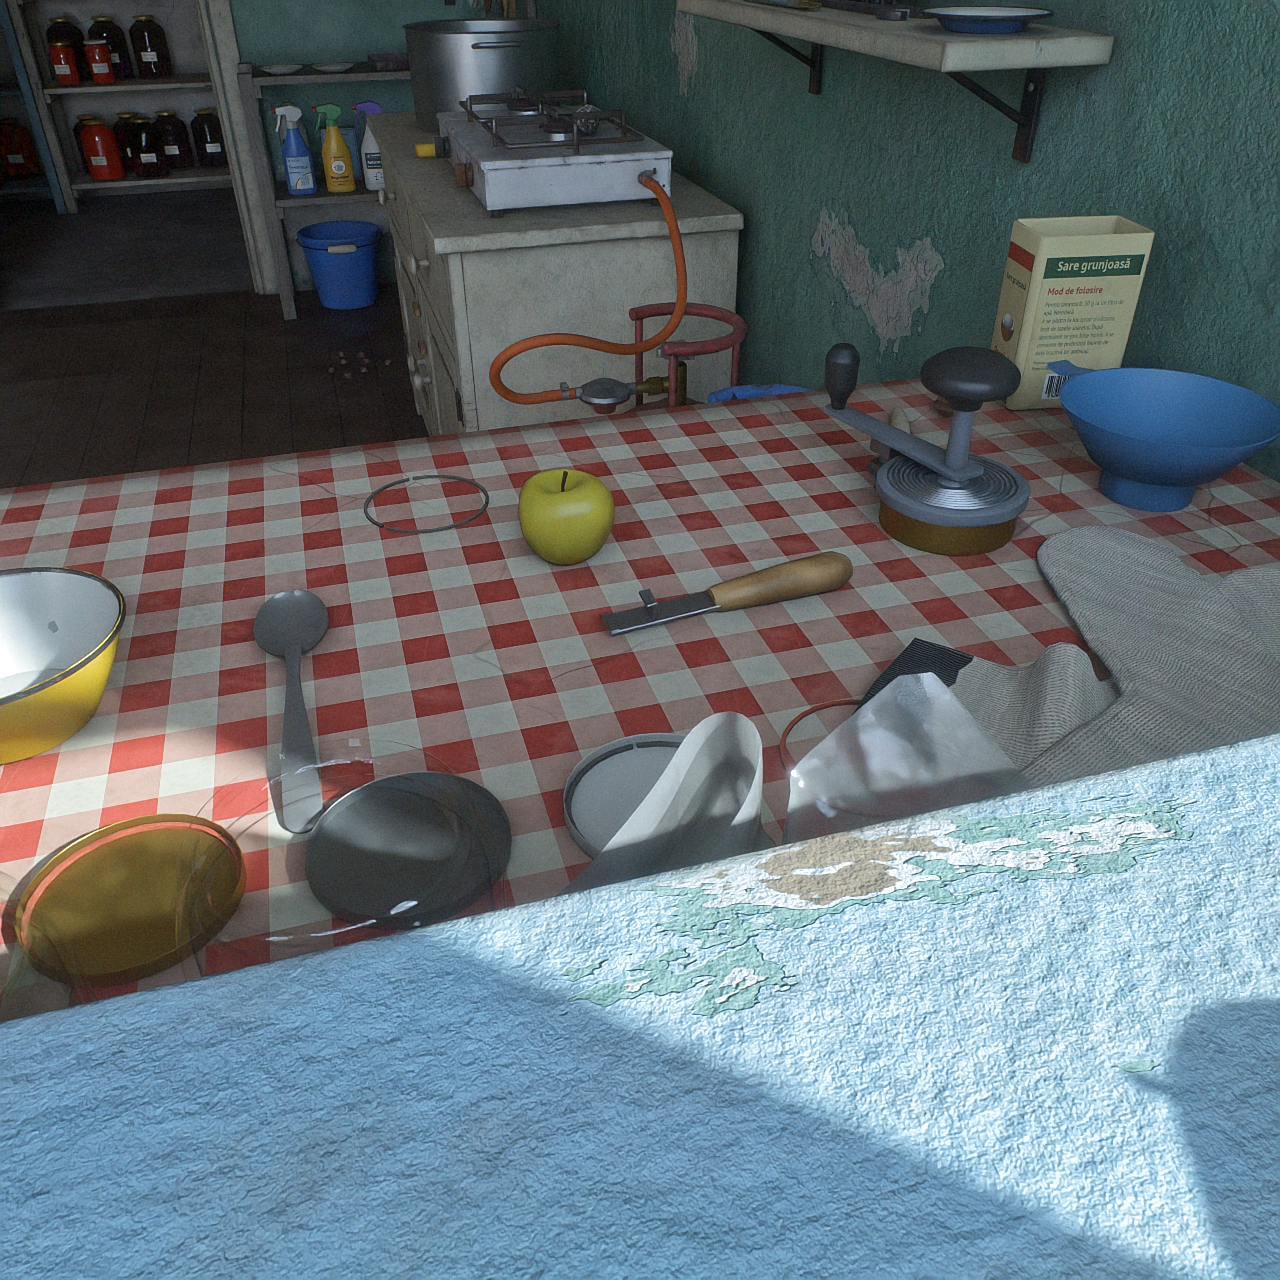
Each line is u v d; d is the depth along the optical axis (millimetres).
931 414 886
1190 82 821
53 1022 161
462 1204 138
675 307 1534
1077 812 197
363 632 623
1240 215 798
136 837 483
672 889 182
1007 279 872
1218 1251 132
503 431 863
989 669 575
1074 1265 131
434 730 548
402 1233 135
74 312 3603
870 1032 158
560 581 669
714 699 568
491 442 845
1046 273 825
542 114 1676
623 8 2122
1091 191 944
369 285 3603
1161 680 552
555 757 530
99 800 507
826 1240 134
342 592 660
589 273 1649
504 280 1618
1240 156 789
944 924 175
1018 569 678
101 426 2799
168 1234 135
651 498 763
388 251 3802
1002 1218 136
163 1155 143
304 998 164
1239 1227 135
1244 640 582
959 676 570
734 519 736
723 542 709
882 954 170
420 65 2199
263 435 2744
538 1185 140
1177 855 188
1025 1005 162
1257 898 179
